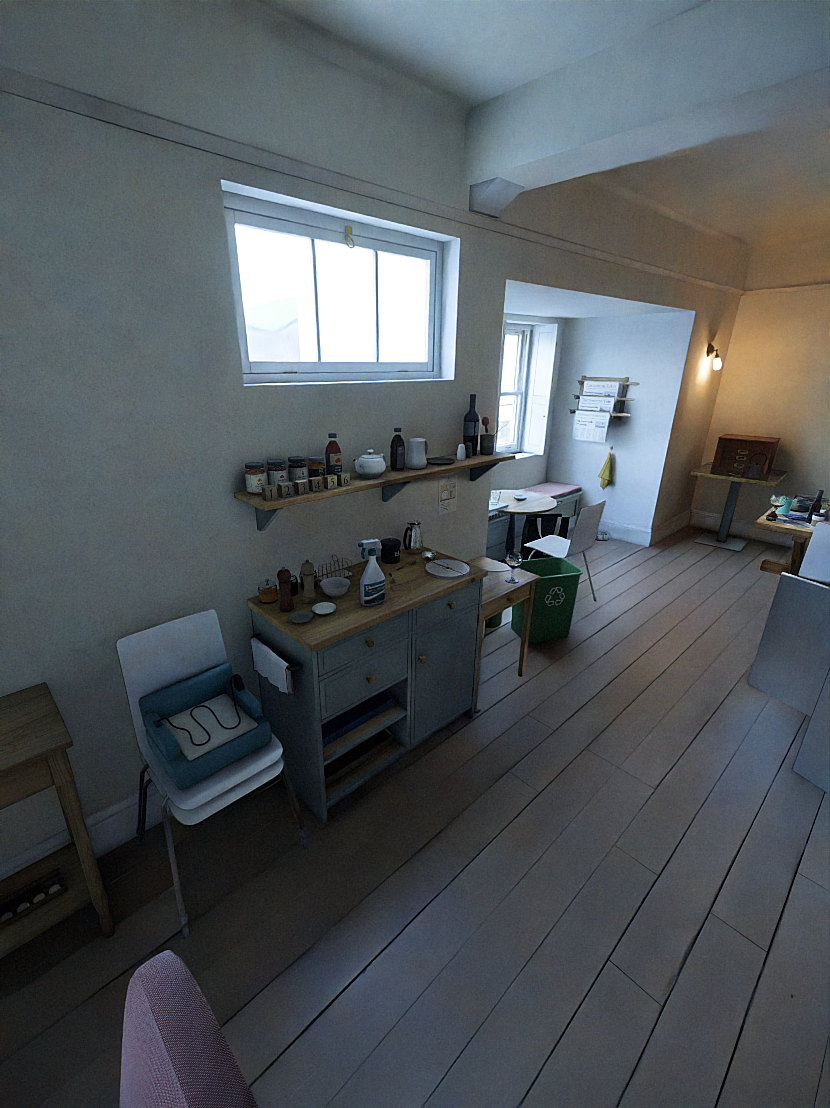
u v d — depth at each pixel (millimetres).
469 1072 1362
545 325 5004
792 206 3521
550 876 1861
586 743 2497
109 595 1701
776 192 3224
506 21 1600
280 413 1944
